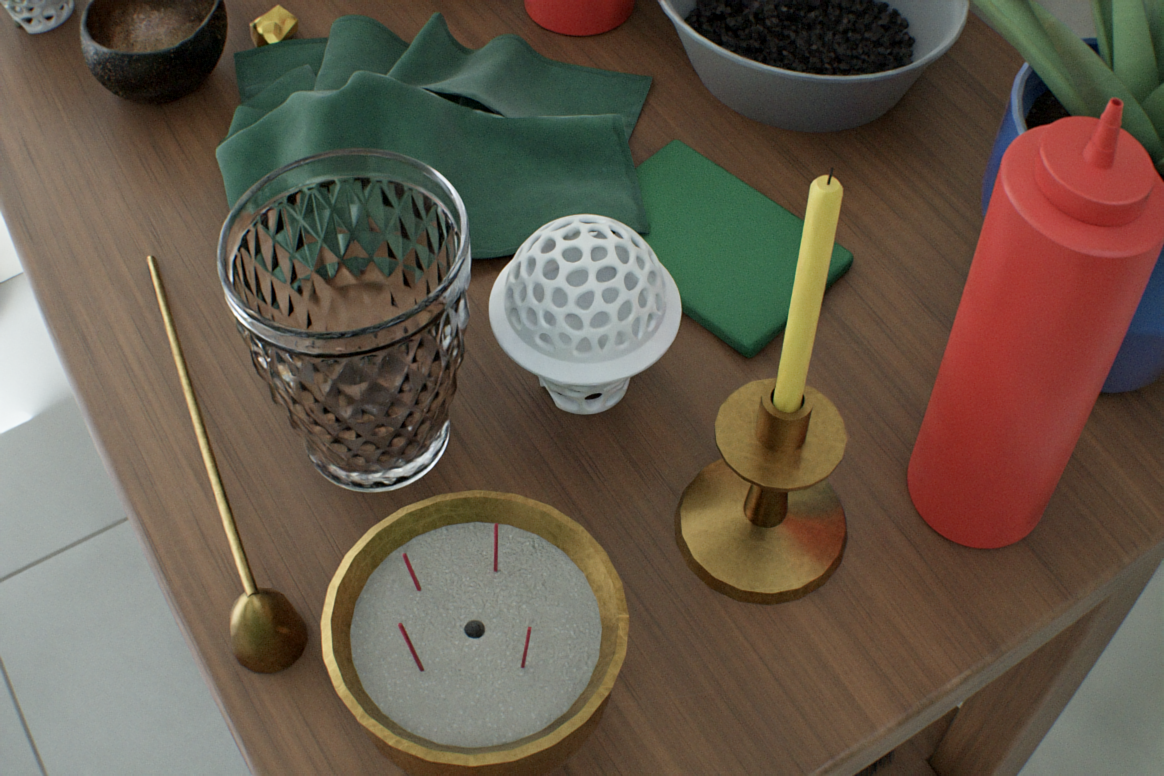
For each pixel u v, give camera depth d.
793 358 0.423
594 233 0.523
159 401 0.541
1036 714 0.778
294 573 0.495
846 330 0.560
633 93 0.644
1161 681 0.822
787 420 0.440
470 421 0.534
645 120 0.635
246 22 0.684
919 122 0.635
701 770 0.449
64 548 1.380
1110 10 0.470
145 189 0.612
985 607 0.484
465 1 0.690
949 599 0.486
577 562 0.432
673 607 0.486
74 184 0.616
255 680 0.469
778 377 0.435
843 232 0.593
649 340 0.498
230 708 0.463
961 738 0.871
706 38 0.636
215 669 0.472
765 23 0.646
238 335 0.561
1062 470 0.475
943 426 0.468
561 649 0.414
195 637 0.479
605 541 0.503
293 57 0.659
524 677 0.408
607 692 0.400
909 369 0.548
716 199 0.592
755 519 0.490
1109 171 0.377
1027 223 0.381
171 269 0.583
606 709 0.463
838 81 0.577
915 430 0.530
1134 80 0.457
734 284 0.563
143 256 0.588
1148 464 0.519
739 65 0.592
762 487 0.448
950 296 0.571
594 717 0.418
